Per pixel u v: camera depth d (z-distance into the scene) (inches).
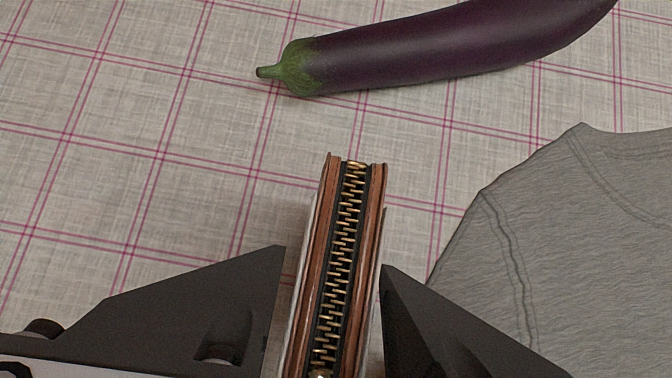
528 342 7.60
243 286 3.14
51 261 7.58
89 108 8.45
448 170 8.61
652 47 9.84
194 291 2.87
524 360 2.91
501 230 8.16
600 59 9.64
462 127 8.91
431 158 8.66
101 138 8.29
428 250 8.11
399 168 8.55
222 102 8.69
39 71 8.60
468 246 8.03
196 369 2.02
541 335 7.65
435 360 2.63
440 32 7.67
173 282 2.94
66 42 8.83
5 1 9.01
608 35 9.85
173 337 2.25
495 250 8.04
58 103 8.44
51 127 8.29
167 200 8.04
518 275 7.94
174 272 7.67
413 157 8.64
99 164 8.14
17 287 7.42
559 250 8.13
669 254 8.26
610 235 8.29
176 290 2.83
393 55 7.58
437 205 8.38
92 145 8.24
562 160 8.67
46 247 7.64
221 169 8.28
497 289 7.83
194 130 8.48
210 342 2.44
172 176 8.18
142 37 8.99
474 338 3.10
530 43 7.97
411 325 3.20
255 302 2.91
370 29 7.61
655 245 8.30
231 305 2.79
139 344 2.12
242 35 9.17
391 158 8.60
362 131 8.72
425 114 8.94
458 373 2.74
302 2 9.52
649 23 10.03
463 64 8.05
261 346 2.49
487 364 2.73
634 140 9.01
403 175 8.51
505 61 8.24
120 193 8.01
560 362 7.54
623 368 7.54
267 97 8.79
